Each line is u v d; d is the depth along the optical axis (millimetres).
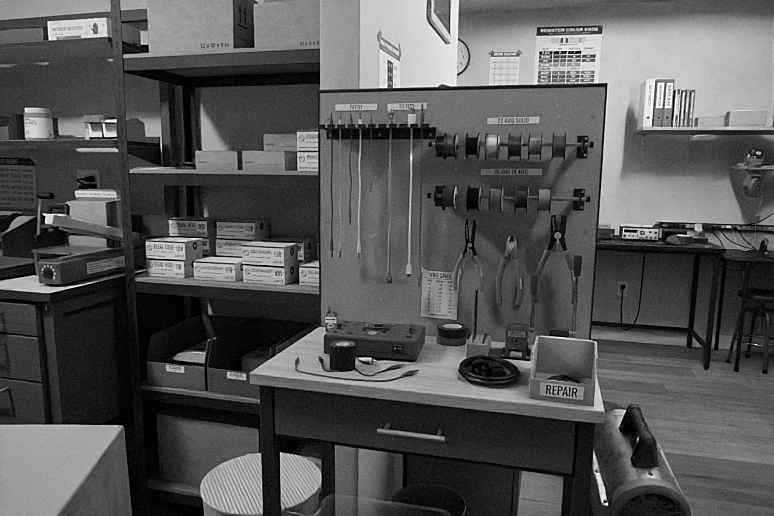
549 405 969
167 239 1986
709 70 4014
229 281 1907
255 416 2053
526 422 996
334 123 1354
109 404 2042
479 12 4347
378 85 1513
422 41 1979
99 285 1884
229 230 2038
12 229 2150
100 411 2001
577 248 1256
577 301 1272
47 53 2143
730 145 4050
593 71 4206
